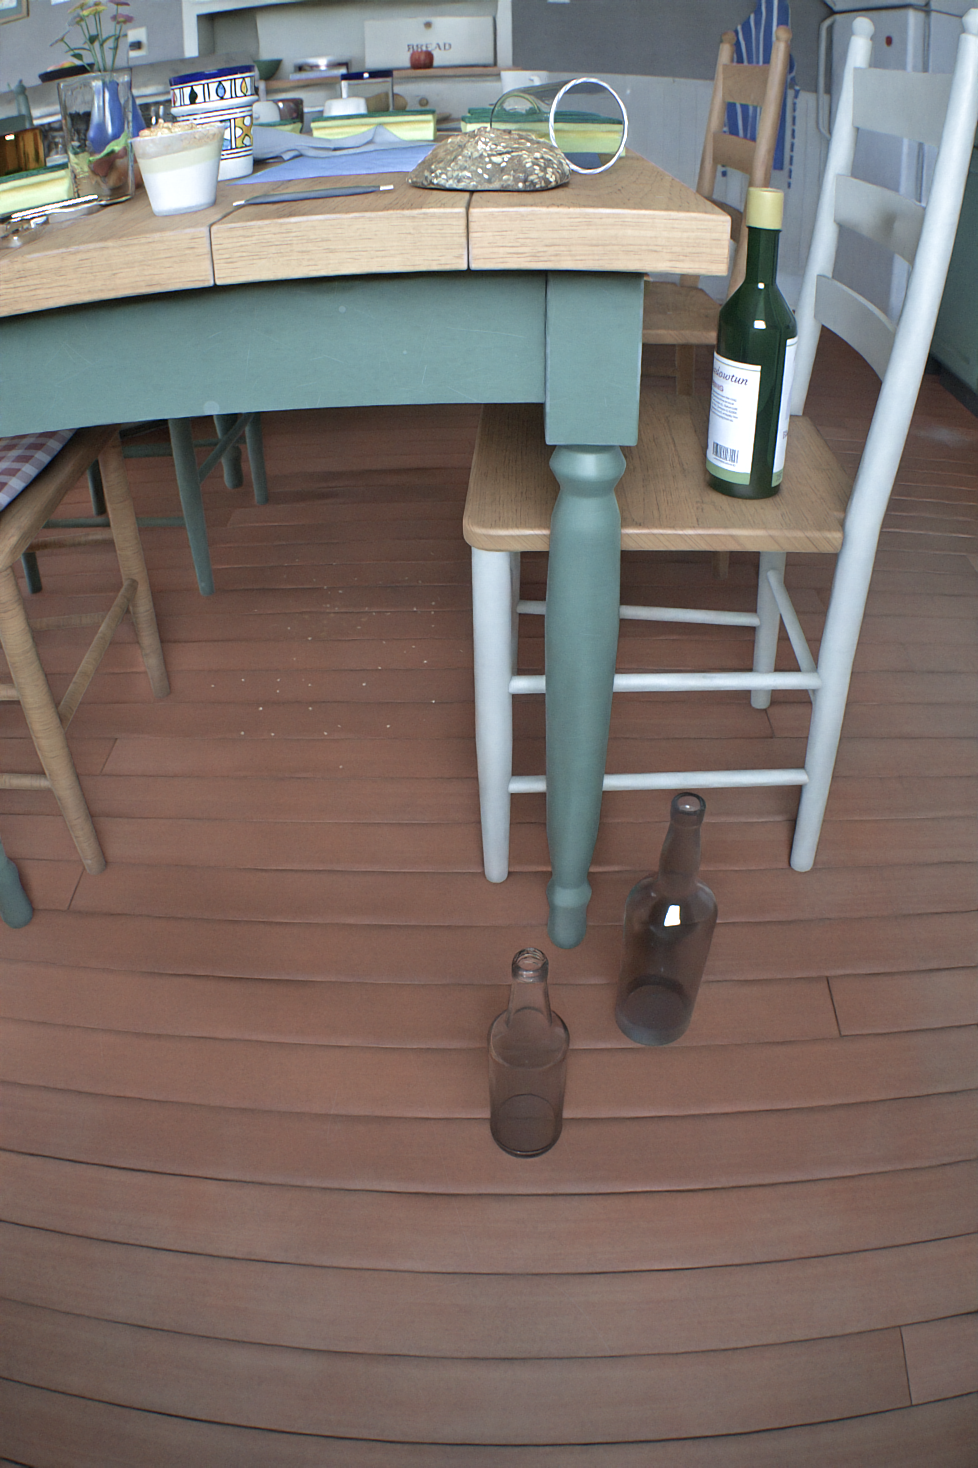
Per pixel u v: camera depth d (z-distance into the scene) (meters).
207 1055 0.959
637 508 0.895
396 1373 0.699
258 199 0.601
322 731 1.376
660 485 0.936
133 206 0.698
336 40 2.722
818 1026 0.974
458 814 1.242
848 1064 0.933
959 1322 0.694
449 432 2.248
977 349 2.239
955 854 1.161
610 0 2.625
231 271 0.562
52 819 1.237
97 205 0.683
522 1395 0.682
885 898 1.110
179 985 1.030
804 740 1.344
